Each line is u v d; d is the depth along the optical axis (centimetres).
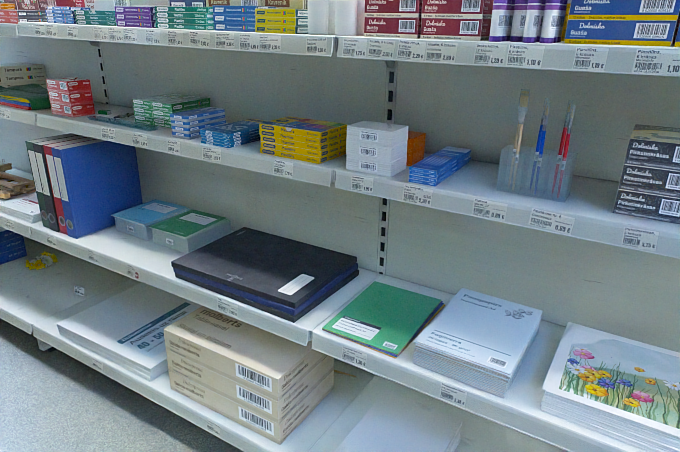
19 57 229.9
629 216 97.8
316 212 167.9
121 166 191.4
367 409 159.9
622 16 88.8
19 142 252.0
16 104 194.2
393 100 141.5
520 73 122.4
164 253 172.7
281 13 120.8
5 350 209.1
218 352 148.2
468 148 134.6
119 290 225.9
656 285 121.0
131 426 171.6
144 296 211.4
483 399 109.7
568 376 108.9
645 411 99.7
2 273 238.9
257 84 164.7
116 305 204.6
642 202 96.1
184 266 152.1
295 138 130.3
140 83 193.6
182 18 137.6
